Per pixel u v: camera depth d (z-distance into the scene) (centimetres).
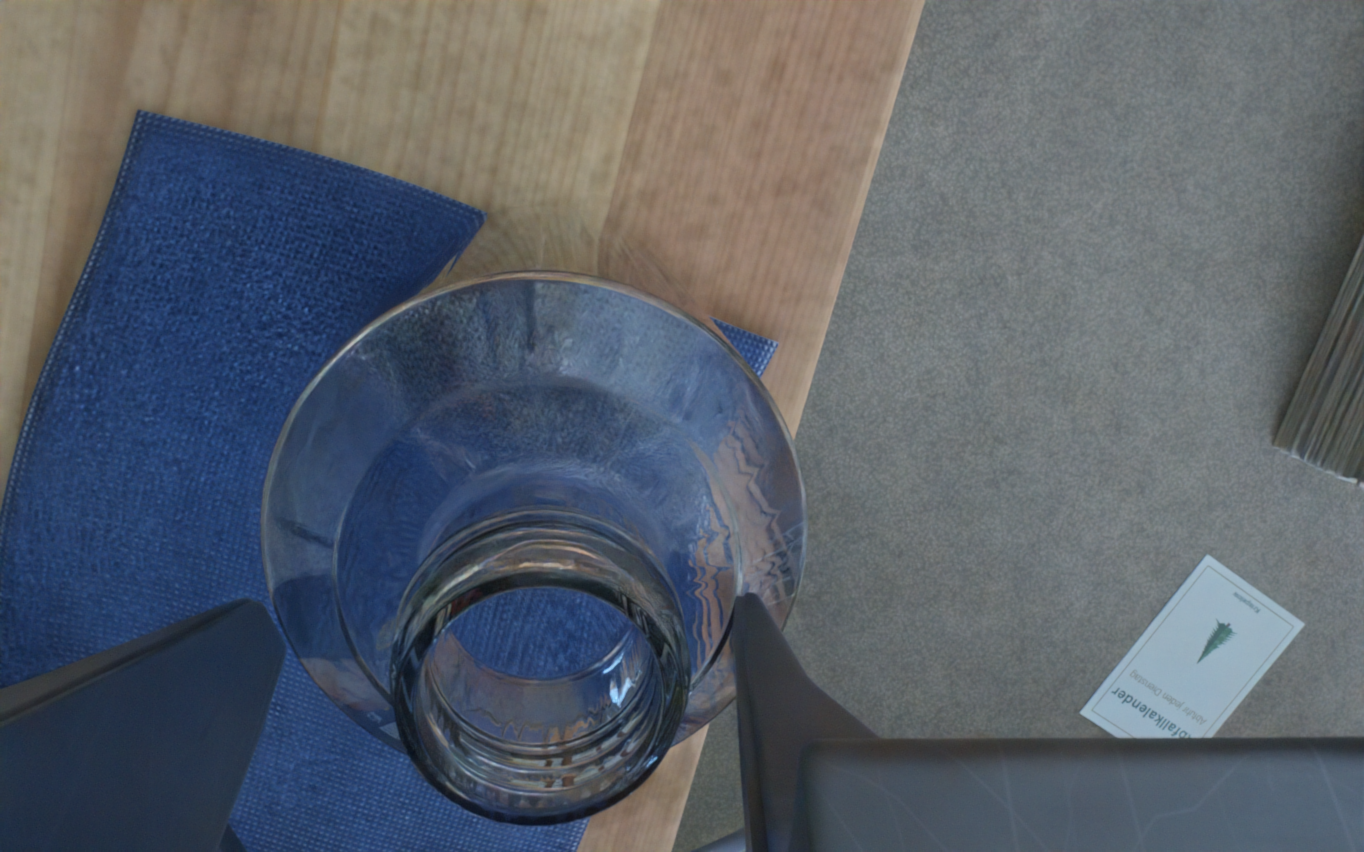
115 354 25.2
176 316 25.2
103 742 11.3
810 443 108.0
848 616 113.3
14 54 23.7
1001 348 108.0
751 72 25.7
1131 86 103.1
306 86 24.6
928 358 107.3
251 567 27.1
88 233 24.8
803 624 112.9
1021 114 102.5
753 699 9.9
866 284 104.7
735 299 27.0
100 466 25.8
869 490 110.1
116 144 24.4
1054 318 107.9
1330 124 106.5
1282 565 118.3
